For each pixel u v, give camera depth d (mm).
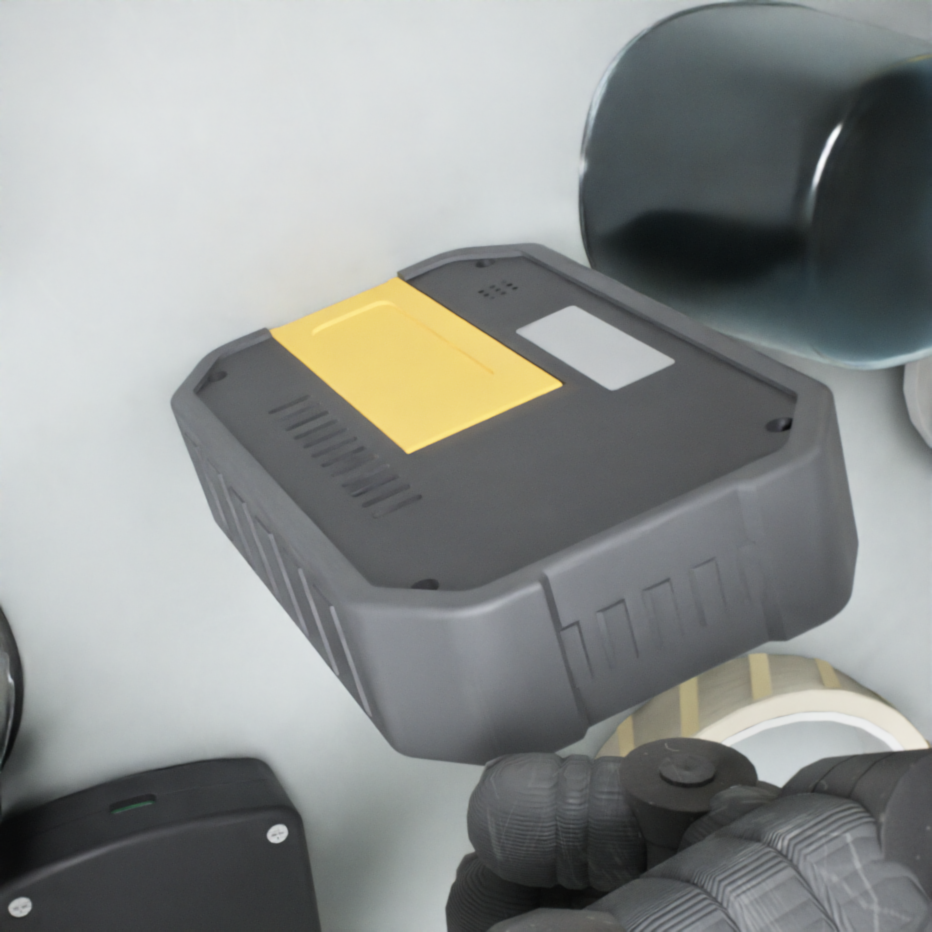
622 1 324
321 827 371
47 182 300
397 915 388
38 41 291
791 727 407
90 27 293
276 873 341
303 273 323
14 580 326
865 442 383
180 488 330
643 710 388
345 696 361
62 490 322
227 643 347
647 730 382
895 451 387
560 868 183
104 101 299
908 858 135
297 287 323
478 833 185
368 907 384
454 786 380
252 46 304
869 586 399
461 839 386
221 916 341
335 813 371
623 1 324
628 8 325
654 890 134
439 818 381
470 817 187
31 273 305
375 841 378
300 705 358
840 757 150
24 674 334
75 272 308
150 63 299
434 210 327
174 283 315
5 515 320
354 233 323
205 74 303
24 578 326
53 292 308
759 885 132
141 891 332
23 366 311
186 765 349
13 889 322
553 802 182
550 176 333
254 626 347
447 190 326
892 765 139
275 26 304
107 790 341
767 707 376
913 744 395
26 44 291
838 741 414
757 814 142
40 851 327
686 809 176
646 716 386
